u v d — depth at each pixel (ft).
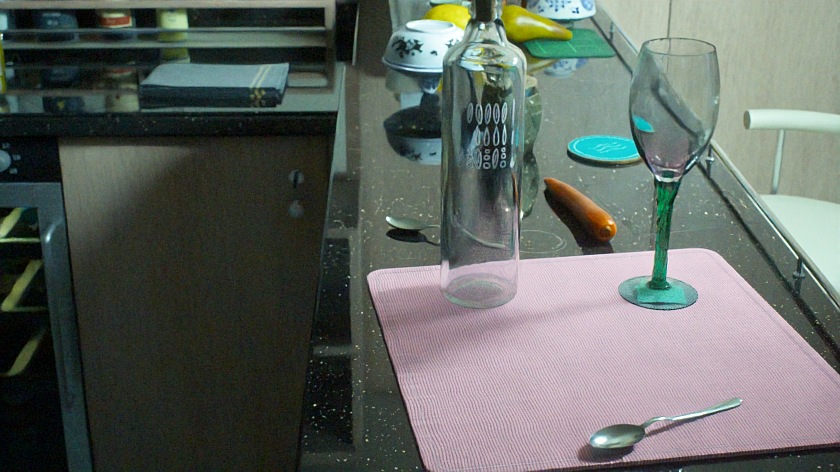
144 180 6.292
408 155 4.686
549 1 6.564
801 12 7.786
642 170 4.513
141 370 6.705
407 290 3.517
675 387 2.988
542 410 2.889
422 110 5.247
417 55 5.261
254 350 6.664
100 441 6.872
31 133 6.118
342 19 7.711
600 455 2.708
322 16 7.704
